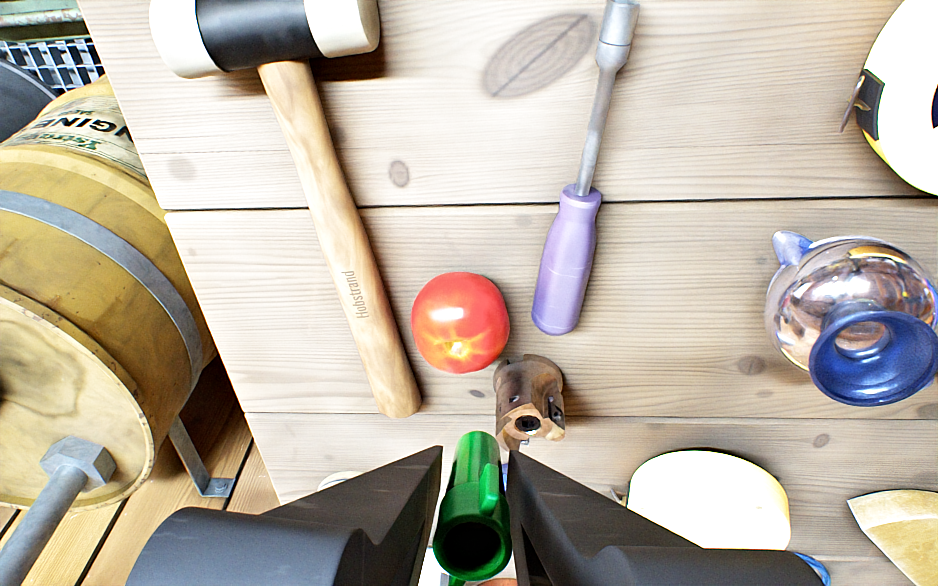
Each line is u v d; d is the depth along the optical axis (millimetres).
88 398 647
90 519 899
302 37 294
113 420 667
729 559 66
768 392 466
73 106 826
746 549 69
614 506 100
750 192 368
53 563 849
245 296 442
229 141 370
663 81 332
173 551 62
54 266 609
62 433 686
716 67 326
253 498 910
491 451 128
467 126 355
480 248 405
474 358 388
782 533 483
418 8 318
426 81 341
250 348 473
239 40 296
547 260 383
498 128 354
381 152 368
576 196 357
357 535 68
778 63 323
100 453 690
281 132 364
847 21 309
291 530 65
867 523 511
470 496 109
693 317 428
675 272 406
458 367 394
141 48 340
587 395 480
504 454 530
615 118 346
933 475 511
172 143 373
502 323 386
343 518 87
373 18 306
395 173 376
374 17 308
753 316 424
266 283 434
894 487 523
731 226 383
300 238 409
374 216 395
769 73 326
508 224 392
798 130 344
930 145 314
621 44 302
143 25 332
